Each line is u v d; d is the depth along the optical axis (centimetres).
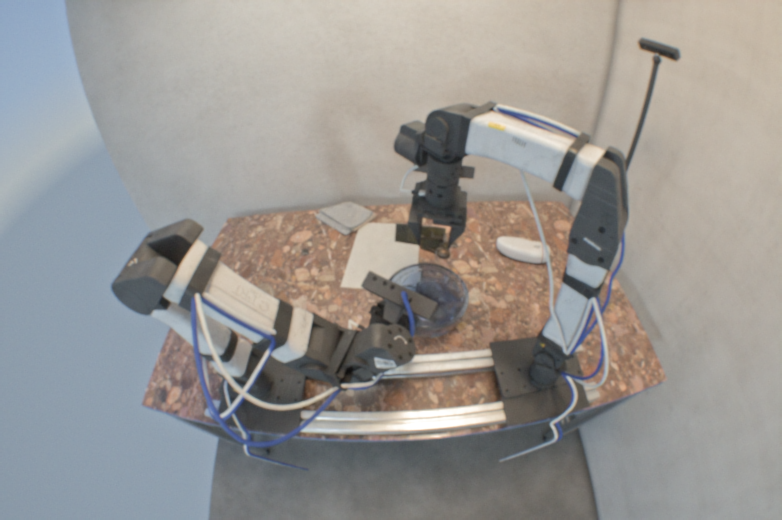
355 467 106.2
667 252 64.1
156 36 57.2
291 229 100.4
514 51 73.8
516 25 67.1
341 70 78.7
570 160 26.2
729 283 39.6
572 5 58.6
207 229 120.6
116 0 40.2
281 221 104.4
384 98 86.5
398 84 83.2
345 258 88.2
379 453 111.0
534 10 62.5
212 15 58.1
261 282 82.3
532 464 99.6
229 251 93.6
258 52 70.8
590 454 93.0
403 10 65.4
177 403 53.3
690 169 50.4
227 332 39.3
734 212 36.9
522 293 74.8
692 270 53.7
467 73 80.4
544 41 70.0
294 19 64.8
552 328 41.3
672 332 60.7
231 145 93.2
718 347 41.3
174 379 58.0
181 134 86.3
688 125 47.0
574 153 25.6
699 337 49.2
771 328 24.0
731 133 32.6
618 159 25.4
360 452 111.5
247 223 105.2
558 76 78.6
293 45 70.9
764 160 24.1
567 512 78.3
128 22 49.0
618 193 23.6
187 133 86.6
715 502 21.6
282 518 86.0
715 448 31.7
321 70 78.1
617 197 23.3
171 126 83.1
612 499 67.9
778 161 19.8
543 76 79.2
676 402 53.3
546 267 81.1
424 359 58.9
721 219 41.7
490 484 96.0
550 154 28.4
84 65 52.5
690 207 52.9
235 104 82.3
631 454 67.3
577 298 35.2
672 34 38.9
